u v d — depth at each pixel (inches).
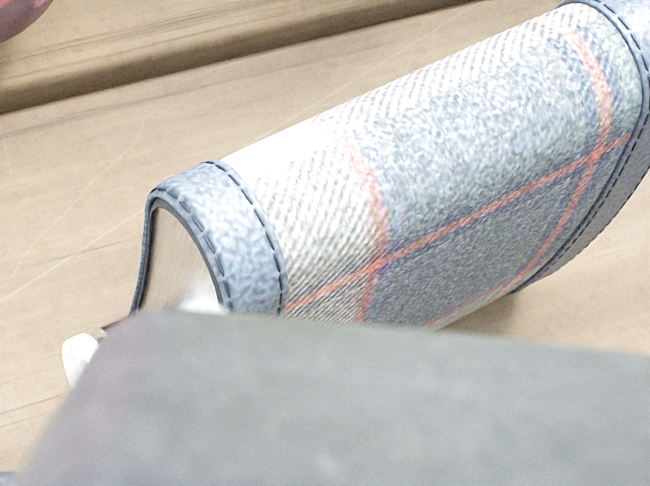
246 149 10.95
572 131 11.51
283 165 10.73
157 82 15.08
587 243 13.75
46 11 15.15
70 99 14.93
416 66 15.69
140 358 2.15
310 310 11.22
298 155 10.78
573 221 12.86
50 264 14.16
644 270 15.27
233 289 10.47
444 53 15.81
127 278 14.24
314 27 15.89
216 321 2.38
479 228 11.76
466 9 16.07
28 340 13.84
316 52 15.54
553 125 11.40
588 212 12.88
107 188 14.55
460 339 2.42
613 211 13.18
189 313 2.41
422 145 10.99
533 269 13.65
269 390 2.04
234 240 10.43
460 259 12.05
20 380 13.69
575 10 11.80
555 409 2.09
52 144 14.62
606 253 15.26
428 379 2.17
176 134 14.90
